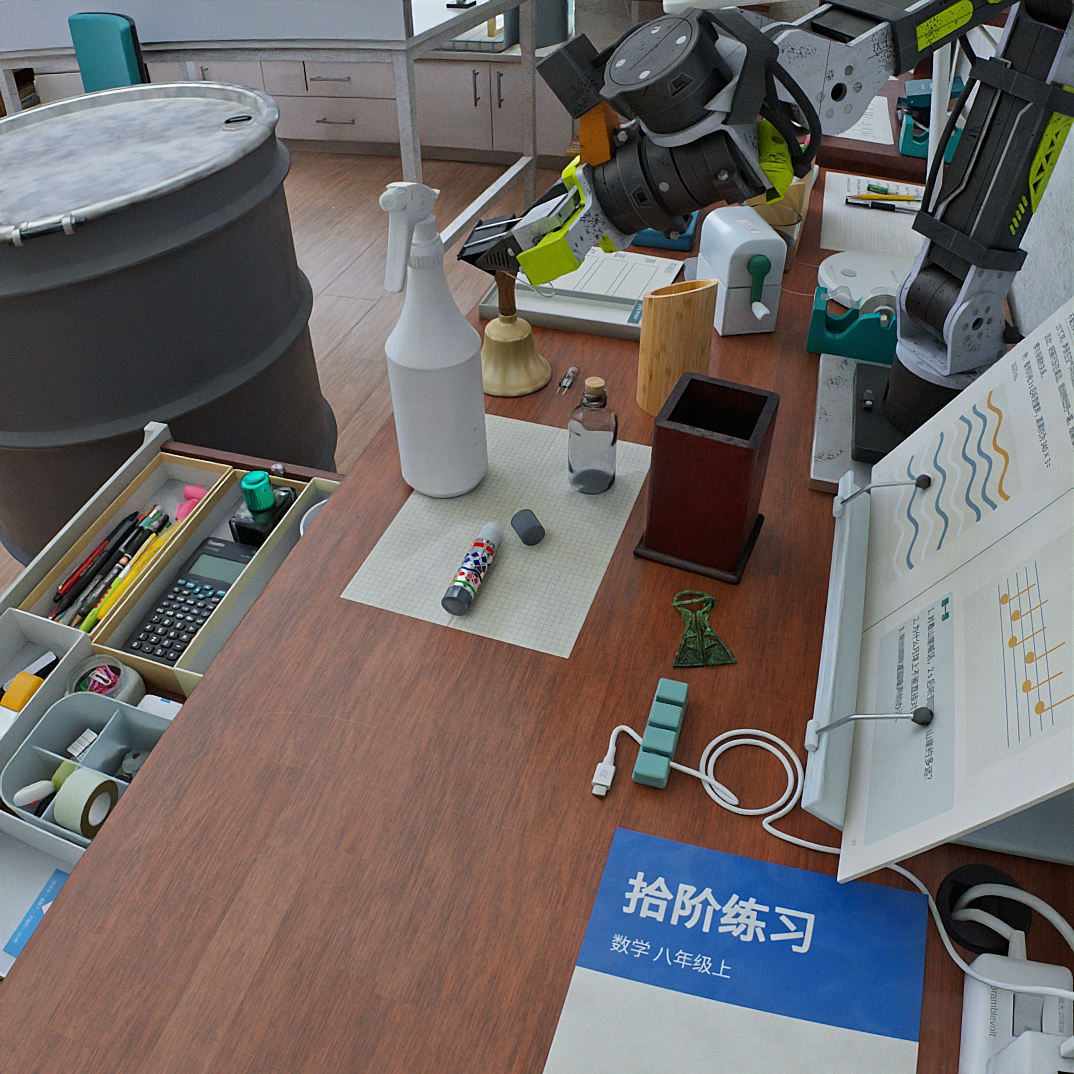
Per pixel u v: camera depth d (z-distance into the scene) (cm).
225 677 61.3
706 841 52.0
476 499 74.9
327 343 237.6
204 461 92.0
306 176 332.1
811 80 47.7
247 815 53.3
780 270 89.3
